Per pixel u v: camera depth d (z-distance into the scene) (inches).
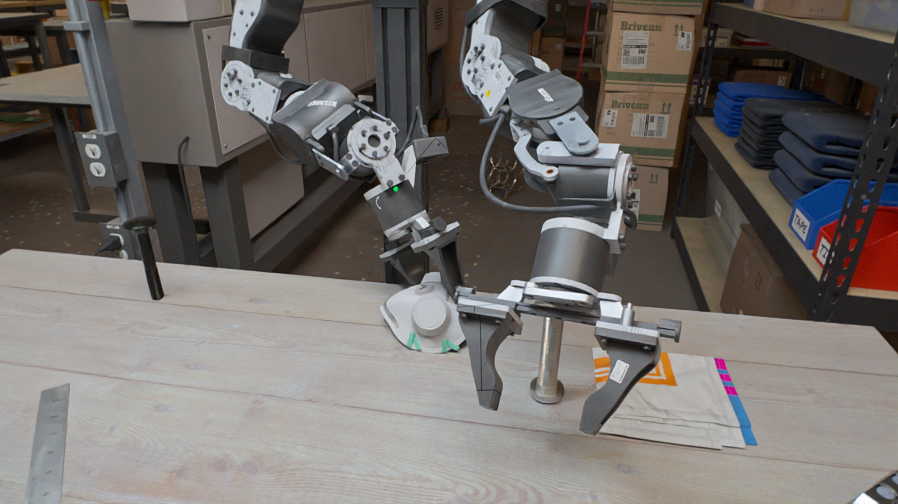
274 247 76.25
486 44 23.85
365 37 99.24
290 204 86.81
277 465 19.30
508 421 21.34
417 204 26.26
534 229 106.65
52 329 26.36
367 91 170.56
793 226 52.64
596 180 17.67
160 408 21.72
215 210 65.64
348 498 18.12
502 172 123.72
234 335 26.14
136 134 60.72
